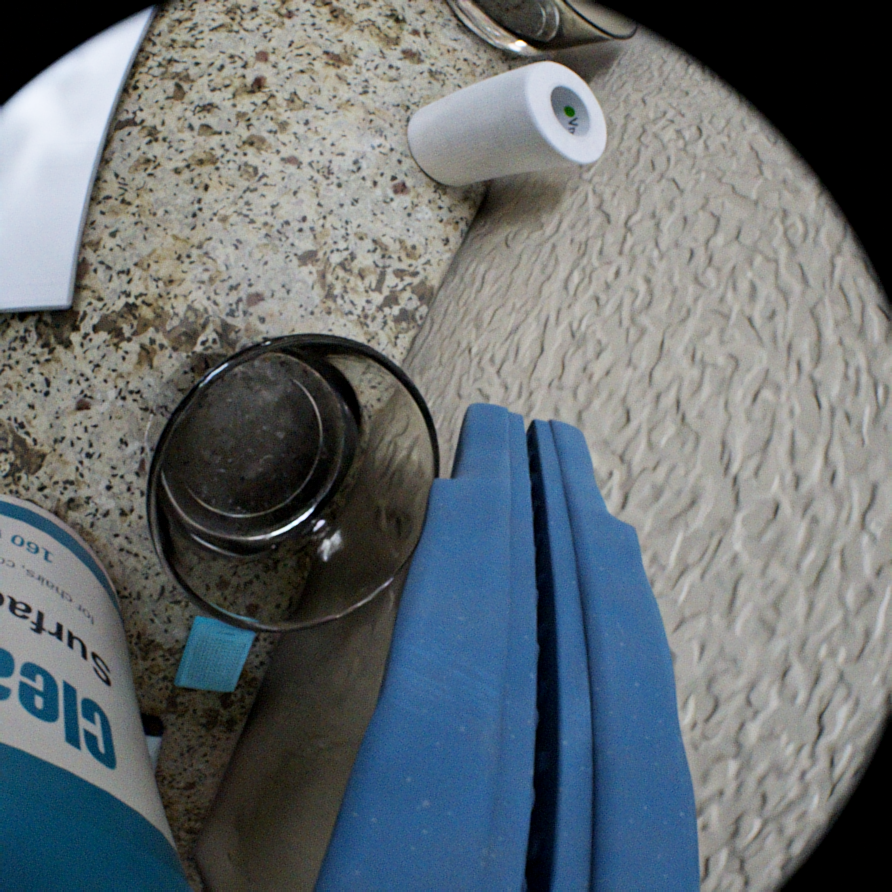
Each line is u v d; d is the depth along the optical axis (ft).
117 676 0.407
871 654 0.196
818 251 0.262
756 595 0.293
